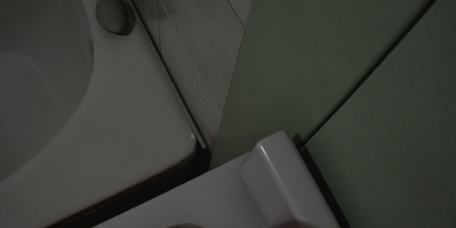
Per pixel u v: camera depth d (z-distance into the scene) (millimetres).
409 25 128
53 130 954
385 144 168
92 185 527
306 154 252
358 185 206
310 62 199
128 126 555
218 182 300
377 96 160
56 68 990
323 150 227
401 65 138
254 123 319
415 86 136
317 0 169
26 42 1008
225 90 365
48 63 998
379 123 166
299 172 229
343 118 192
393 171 171
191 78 467
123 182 532
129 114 560
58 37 973
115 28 570
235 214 295
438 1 109
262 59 251
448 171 136
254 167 255
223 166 305
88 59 791
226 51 317
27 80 985
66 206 515
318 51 187
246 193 300
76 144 541
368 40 149
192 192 297
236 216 294
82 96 943
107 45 587
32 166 526
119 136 549
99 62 579
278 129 278
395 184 173
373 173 187
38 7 943
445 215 147
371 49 150
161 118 562
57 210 512
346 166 210
